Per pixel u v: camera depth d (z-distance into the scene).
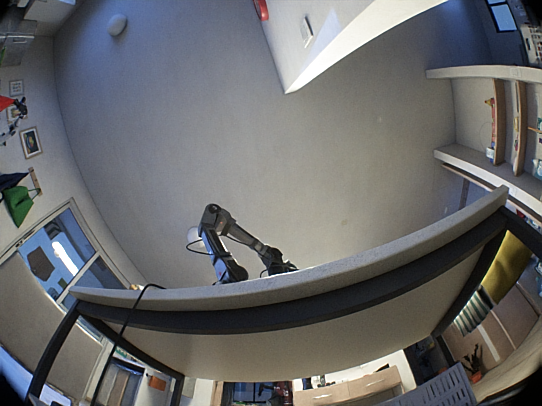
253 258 2.410
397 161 1.871
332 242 2.315
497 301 0.212
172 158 1.857
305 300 0.259
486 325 0.812
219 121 1.717
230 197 2.046
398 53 1.364
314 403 0.859
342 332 0.335
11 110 0.591
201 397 1.206
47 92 1.155
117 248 2.316
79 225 1.767
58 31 0.872
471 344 0.924
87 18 0.962
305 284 0.252
